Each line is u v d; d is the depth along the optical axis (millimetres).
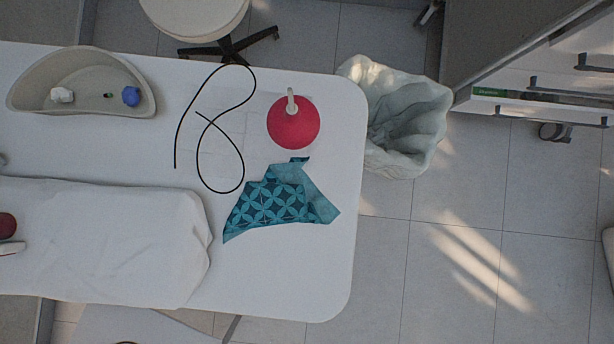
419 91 791
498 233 1196
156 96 460
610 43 537
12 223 364
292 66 1233
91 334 756
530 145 1210
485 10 781
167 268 365
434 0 1098
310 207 441
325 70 1231
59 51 420
